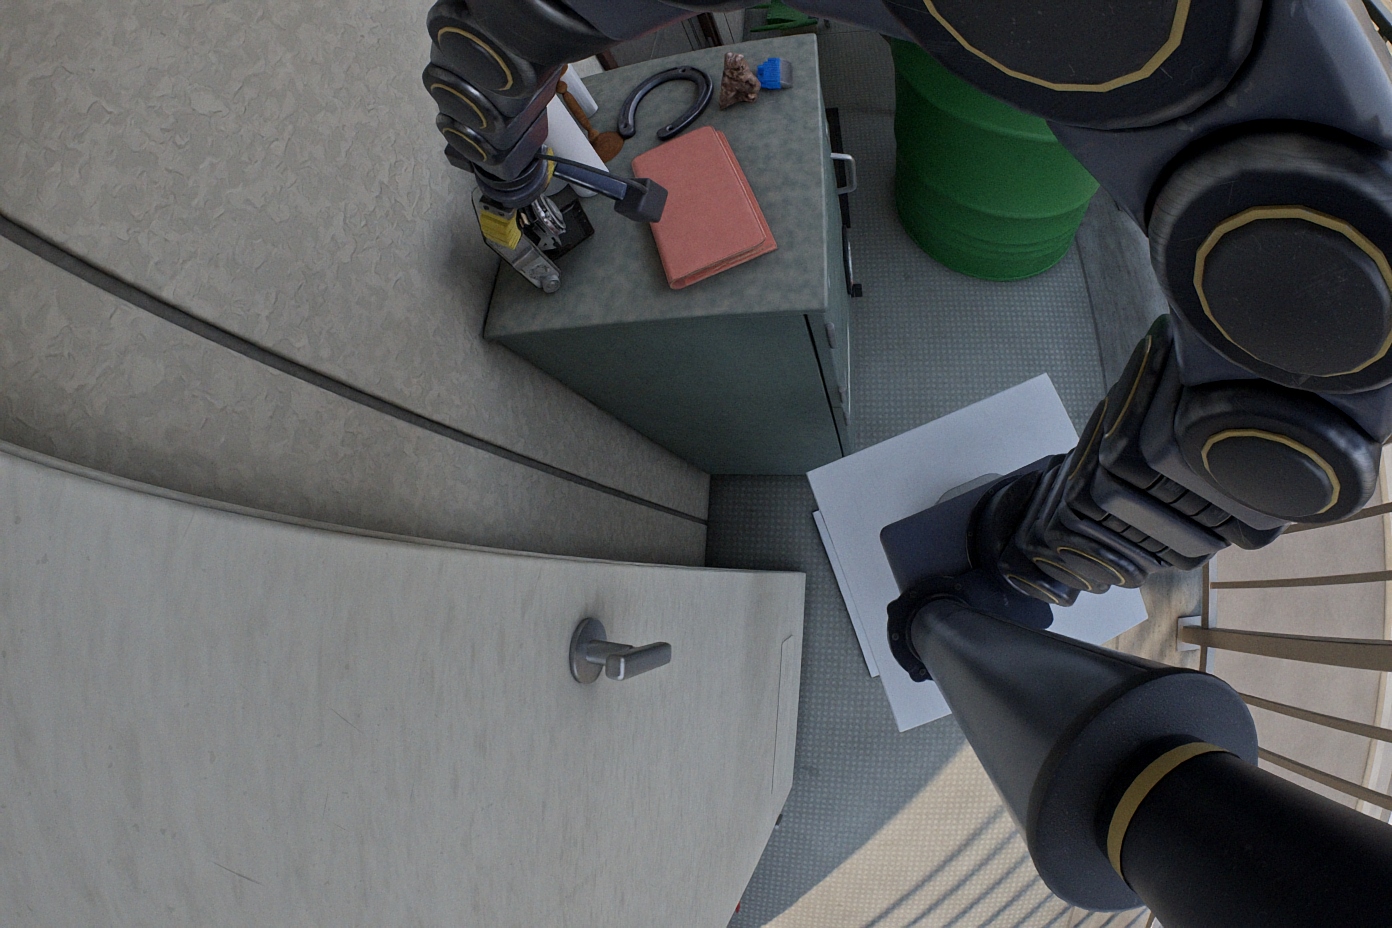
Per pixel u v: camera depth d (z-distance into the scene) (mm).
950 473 619
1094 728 73
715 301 513
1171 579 1087
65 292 148
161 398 232
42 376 137
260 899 79
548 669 259
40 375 136
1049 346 1328
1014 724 103
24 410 124
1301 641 574
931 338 1422
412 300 483
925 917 1014
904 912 1034
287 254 332
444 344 533
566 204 603
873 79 1708
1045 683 104
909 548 439
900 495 628
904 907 1039
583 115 553
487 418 608
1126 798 60
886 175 1587
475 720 199
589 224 545
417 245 482
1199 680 69
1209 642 903
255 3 229
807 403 782
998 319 1384
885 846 1109
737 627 646
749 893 1150
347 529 164
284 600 121
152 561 80
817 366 641
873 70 1721
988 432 618
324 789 119
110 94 140
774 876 1151
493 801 200
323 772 121
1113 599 526
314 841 108
